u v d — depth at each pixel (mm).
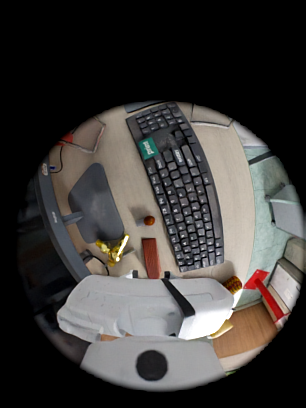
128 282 115
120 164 158
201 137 108
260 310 1078
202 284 117
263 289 861
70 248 145
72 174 170
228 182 144
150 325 68
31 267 64
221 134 93
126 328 70
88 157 147
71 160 148
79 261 161
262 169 475
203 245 197
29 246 65
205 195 152
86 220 221
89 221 221
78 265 157
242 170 122
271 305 617
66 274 125
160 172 146
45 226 95
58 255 117
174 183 152
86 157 147
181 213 176
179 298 78
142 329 69
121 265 286
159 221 207
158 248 238
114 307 70
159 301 70
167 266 259
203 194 157
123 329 72
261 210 681
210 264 215
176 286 113
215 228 176
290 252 642
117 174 169
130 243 244
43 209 88
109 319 58
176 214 178
